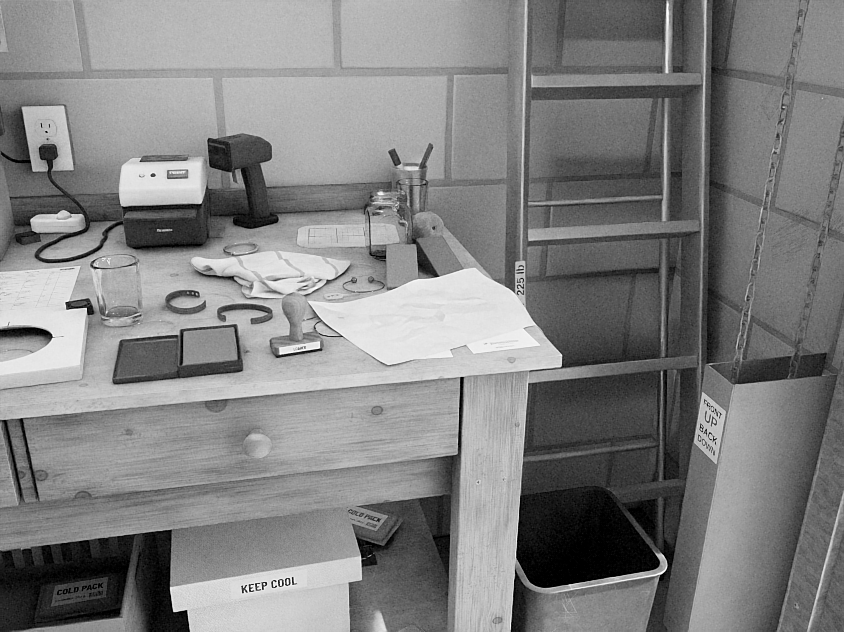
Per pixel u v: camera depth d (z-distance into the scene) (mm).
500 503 1082
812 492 1309
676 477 1913
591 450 1740
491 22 1545
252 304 1097
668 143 1616
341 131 1559
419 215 1363
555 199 1716
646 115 1690
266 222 1485
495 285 1202
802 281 1427
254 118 1513
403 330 1039
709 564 1397
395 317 1079
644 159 1728
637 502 2099
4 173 1383
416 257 1231
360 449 995
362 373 927
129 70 1434
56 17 1376
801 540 1344
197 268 1222
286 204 1567
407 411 989
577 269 1793
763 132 1502
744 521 1376
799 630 1367
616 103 1665
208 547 1307
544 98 1509
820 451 1282
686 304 1650
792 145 1425
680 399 1713
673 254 1835
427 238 1288
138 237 1331
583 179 1715
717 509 1351
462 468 1046
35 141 1404
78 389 880
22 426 895
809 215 1396
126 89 1444
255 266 1228
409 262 1220
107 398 867
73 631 1177
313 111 1533
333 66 1510
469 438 1030
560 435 1959
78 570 1546
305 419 961
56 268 1250
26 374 880
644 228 1547
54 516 982
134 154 1489
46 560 1598
